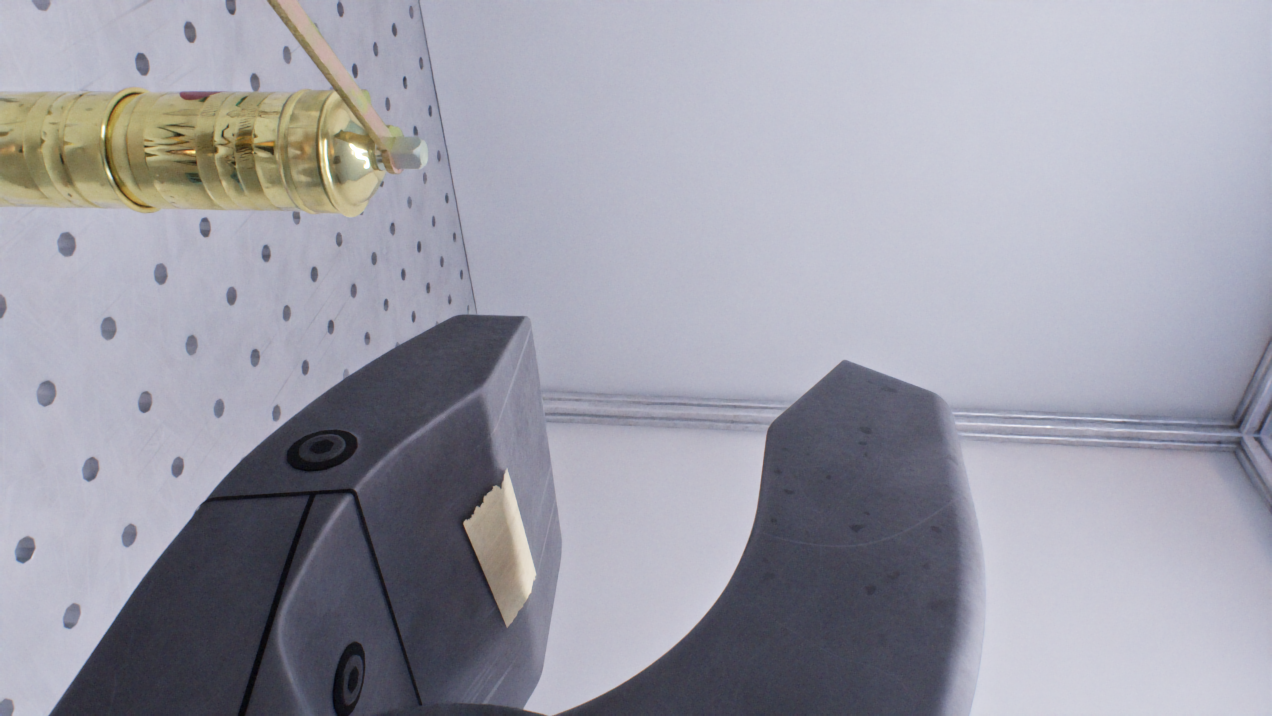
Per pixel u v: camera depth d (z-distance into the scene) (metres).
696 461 1.121
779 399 1.160
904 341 1.082
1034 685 0.862
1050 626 0.912
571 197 1.013
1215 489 1.047
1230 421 1.093
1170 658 0.878
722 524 1.038
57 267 0.431
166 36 0.507
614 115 0.947
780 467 0.105
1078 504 1.038
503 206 1.030
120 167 0.351
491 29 0.905
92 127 0.349
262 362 0.621
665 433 1.164
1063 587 0.949
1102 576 0.958
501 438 0.131
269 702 0.080
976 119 0.906
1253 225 0.942
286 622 0.088
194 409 0.544
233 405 0.587
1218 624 0.905
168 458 0.521
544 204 1.022
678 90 0.922
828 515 0.098
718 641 0.083
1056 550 0.987
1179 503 1.033
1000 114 0.900
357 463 0.106
